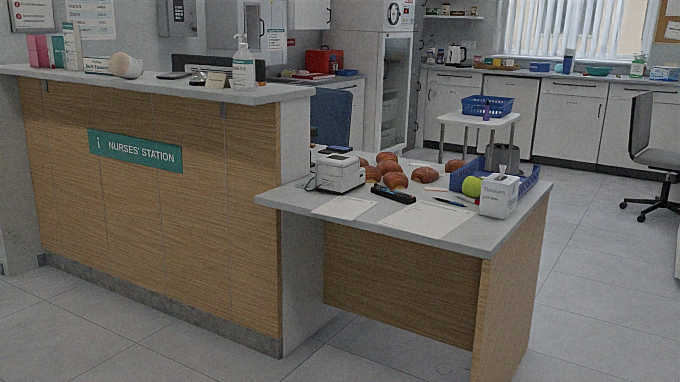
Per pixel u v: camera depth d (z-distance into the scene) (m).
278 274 2.163
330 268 2.428
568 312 2.716
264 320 2.256
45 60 2.621
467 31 6.077
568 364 2.299
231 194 2.184
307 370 2.217
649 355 2.376
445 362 2.292
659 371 2.268
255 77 2.383
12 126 2.810
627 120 5.014
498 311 1.765
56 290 2.805
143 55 3.412
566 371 2.252
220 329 2.429
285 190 2.016
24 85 2.765
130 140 2.427
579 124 5.235
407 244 2.192
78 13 3.005
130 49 3.325
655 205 4.043
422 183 2.143
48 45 2.896
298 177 2.165
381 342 2.423
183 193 2.332
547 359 2.330
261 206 2.114
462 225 1.712
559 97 5.272
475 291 2.084
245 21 3.684
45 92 2.684
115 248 2.688
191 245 2.385
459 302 2.131
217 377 2.161
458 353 2.357
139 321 2.541
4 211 2.850
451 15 5.977
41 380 2.117
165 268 2.518
